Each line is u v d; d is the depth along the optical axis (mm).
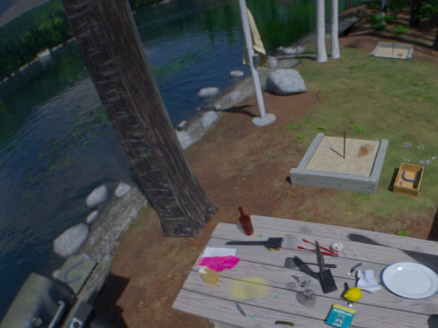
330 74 5649
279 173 3559
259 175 3548
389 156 3757
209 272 1699
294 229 2436
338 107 4627
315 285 1764
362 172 3498
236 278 1794
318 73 5707
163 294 2565
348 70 5800
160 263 2776
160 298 2539
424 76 5660
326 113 4496
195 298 1705
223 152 3905
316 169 3536
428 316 1650
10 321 1162
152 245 2919
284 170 3593
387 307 1691
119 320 2388
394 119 4375
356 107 4623
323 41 5863
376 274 1810
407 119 4387
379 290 1718
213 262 1849
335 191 3345
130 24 1404
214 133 4376
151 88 1870
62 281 1658
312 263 1832
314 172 3272
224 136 4181
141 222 3178
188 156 4052
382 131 4141
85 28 1183
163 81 7397
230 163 3731
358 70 5799
